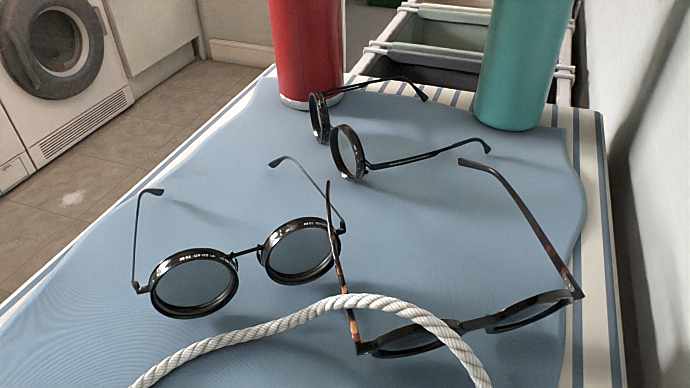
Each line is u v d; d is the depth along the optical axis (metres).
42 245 1.615
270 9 0.483
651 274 0.349
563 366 0.292
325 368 0.292
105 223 0.395
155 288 0.289
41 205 1.777
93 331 0.315
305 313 0.288
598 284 0.340
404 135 0.492
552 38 0.432
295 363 0.295
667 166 0.365
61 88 1.892
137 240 0.380
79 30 1.944
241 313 0.325
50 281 0.346
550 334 0.308
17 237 1.646
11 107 1.764
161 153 2.031
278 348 0.303
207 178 0.442
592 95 0.754
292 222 0.308
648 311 0.339
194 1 2.566
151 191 0.394
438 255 0.363
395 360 0.295
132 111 2.313
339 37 0.503
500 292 0.335
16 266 1.542
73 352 0.303
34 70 1.768
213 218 0.399
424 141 0.481
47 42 2.114
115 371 0.293
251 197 0.420
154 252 0.370
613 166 0.526
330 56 0.502
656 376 0.303
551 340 0.304
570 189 0.420
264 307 0.328
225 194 0.424
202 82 2.544
